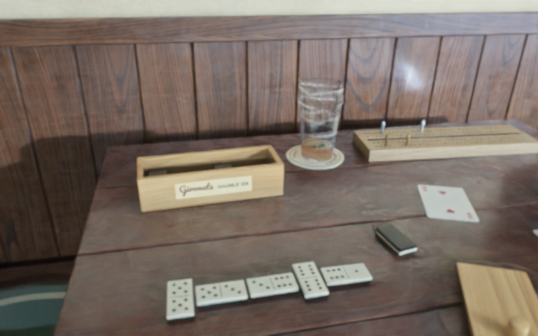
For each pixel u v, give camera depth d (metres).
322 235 0.524
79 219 0.929
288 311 0.413
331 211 0.572
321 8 0.844
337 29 0.858
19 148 0.839
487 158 0.727
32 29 0.747
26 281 0.861
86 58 0.796
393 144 0.722
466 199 0.603
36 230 0.920
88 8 0.760
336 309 0.416
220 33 0.815
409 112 0.987
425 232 0.533
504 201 0.602
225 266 0.470
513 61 0.987
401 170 0.682
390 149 0.703
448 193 0.617
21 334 0.720
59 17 0.756
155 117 0.869
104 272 0.459
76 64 0.799
